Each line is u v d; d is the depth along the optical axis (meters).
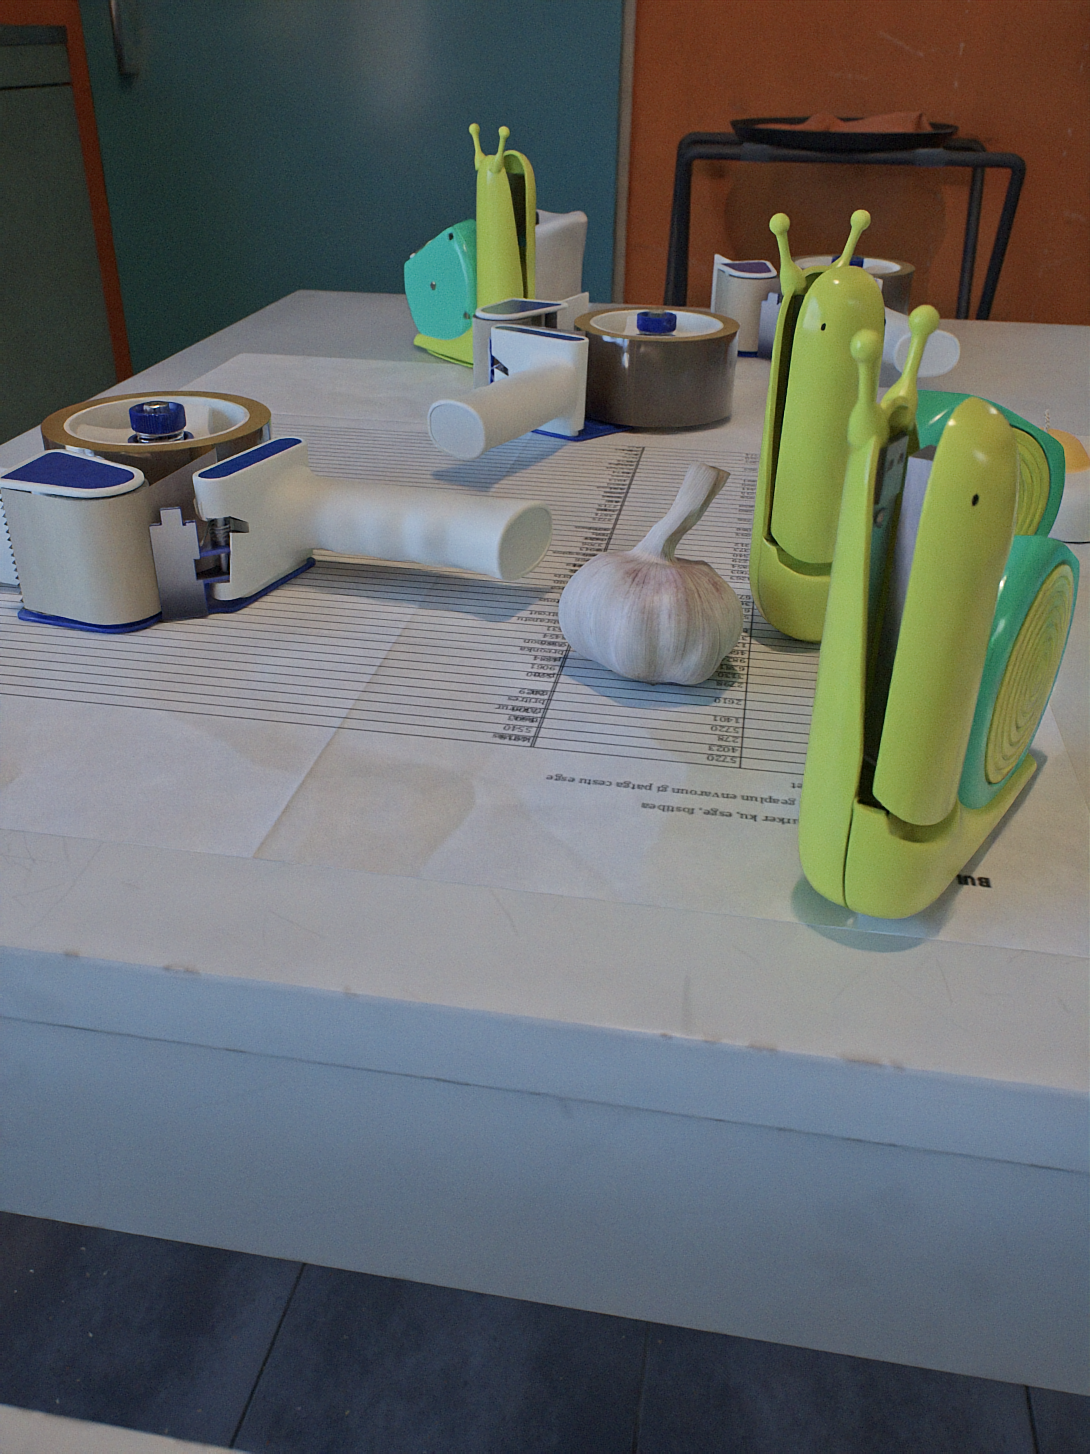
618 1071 0.274
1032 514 0.435
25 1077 0.318
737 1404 0.977
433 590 0.473
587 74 2.191
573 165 2.266
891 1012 0.273
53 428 0.484
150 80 2.327
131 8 2.273
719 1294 0.310
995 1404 0.979
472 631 0.441
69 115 2.354
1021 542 0.293
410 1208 0.316
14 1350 1.011
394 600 0.464
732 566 0.497
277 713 0.387
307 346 0.830
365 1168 0.312
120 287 2.529
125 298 2.538
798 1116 0.270
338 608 0.457
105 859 0.319
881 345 0.232
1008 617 0.285
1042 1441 0.954
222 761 0.362
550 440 0.646
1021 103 2.140
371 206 2.364
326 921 0.298
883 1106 0.265
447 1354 1.012
